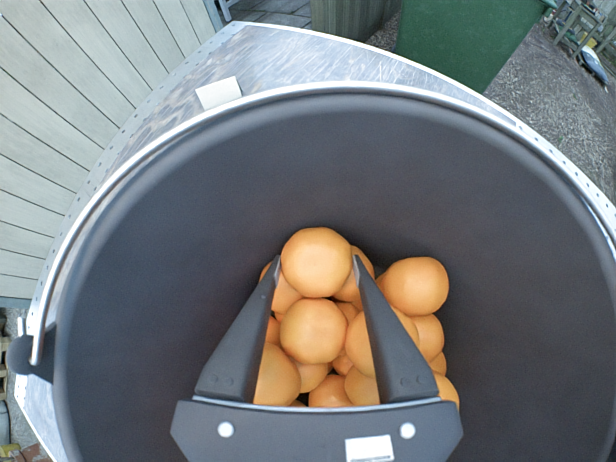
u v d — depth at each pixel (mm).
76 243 378
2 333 1196
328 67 429
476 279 158
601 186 1126
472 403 154
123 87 542
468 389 168
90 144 544
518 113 1333
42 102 334
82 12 273
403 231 188
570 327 79
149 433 102
